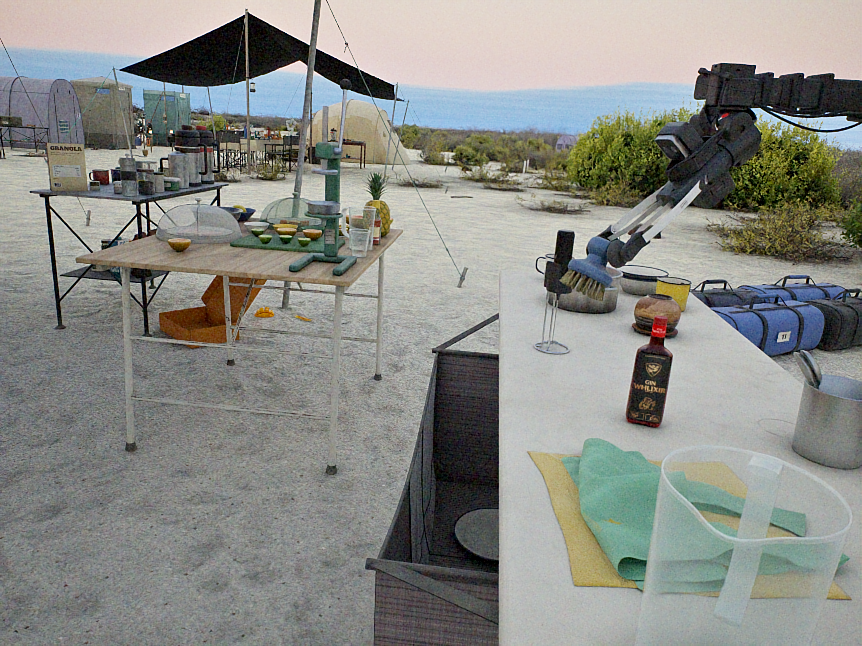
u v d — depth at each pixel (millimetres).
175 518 1934
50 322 3613
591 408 1075
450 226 8303
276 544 1846
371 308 4311
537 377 1198
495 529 1680
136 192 3476
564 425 1004
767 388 1219
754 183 12608
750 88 903
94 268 3576
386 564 891
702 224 10335
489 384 1809
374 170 18127
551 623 592
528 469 864
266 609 1598
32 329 3481
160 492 2062
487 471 1876
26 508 1935
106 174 3734
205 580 1684
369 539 1895
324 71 14516
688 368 1301
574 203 12404
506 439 947
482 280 5352
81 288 4335
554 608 611
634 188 14290
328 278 1948
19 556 1728
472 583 896
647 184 13666
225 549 1810
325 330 3788
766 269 6713
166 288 4473
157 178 3490
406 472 2279
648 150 13929
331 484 2172
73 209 7675
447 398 1833
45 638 1467
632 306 1769
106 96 19300
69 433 2397
